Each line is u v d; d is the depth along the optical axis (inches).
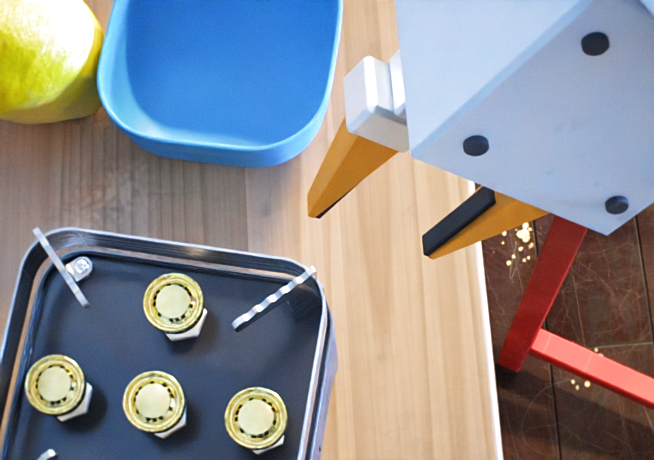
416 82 11.56
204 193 21.38
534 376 55.89
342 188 13.05
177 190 21.42
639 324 56.51
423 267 20.79
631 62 10.28
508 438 54.98
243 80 21.81
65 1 20.14
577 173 11.56
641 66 10.33
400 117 11.93
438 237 14.12
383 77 12.07
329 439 19.86
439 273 20.74
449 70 11.12
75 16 20.17
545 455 54.64
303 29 21.98
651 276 57.27
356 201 21.23
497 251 57.98
